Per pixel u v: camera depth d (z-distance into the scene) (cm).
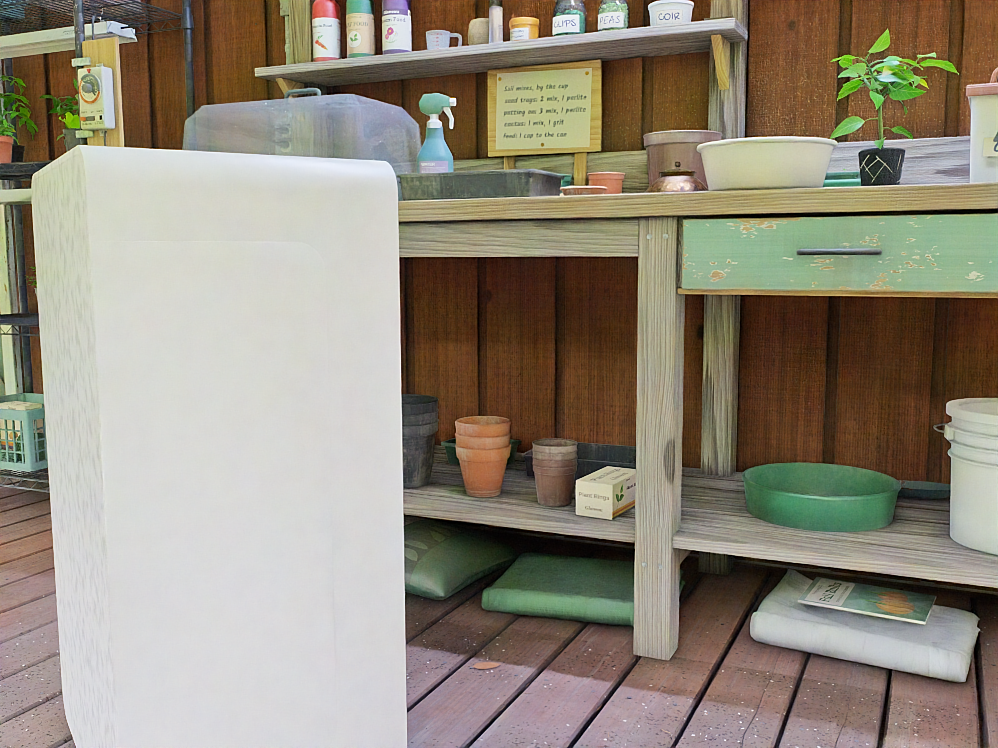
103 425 107.5
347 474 123.9
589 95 231.6
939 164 203.3
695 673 175.1
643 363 175.5
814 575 229.1
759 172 161.6
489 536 234.3
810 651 181.7
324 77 252.7
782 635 183.4
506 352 255.4
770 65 219.5
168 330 110.1
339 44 249.6
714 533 179.0
